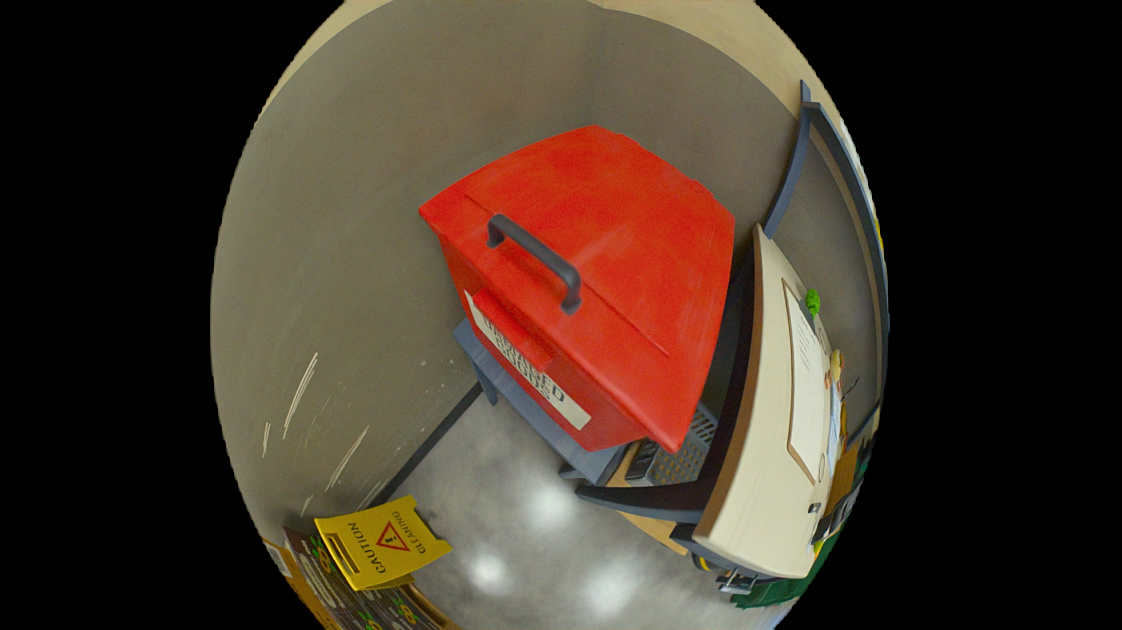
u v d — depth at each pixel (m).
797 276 0.311
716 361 0.717
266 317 0.113
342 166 0.174
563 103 0.452
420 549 0.528
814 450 0.113
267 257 0.090
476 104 0.303
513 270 0.244
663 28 0.209
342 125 0.131
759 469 0.132
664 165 0.428
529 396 0.507
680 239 0.291
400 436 0.632
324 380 0.293
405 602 0.348
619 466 0.724
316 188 0.148
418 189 0.325
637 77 0.378
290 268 0.153
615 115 0.503
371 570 0.252
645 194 0.335
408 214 0.336
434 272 0.466
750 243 0.424
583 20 0.266
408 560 0.431
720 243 0.316
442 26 0.132
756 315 0.248
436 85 0.219
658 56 0.292
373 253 0.310
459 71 0.229
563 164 0.353
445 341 0.624
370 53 0.078
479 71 0.254
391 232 0.324
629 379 0.200
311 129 0.077
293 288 0.170
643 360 0.209
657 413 0.186
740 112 0.241
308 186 0.131
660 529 0.604
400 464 0.703
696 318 0.236
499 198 0.295
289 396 0.193
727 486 0.137
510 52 0.260
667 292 0.242
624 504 0.363
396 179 0.276
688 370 0.206
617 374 0.201
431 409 0.730
